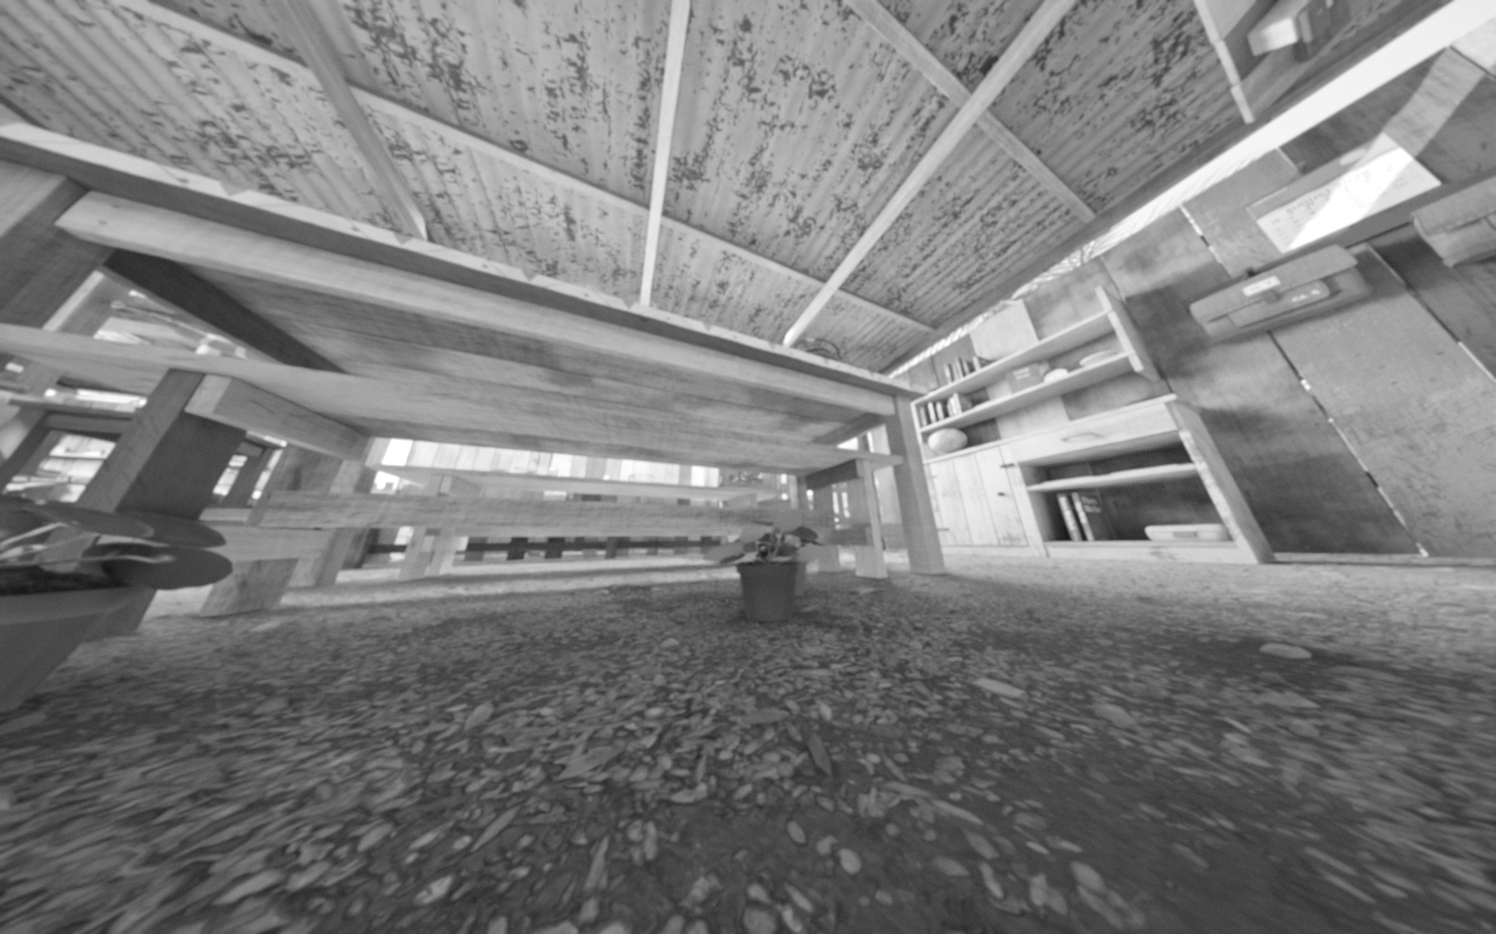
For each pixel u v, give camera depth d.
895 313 2.268
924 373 2.534
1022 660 0.239
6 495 0.183
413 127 1.258
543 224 1.638
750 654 0.260
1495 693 0.180
